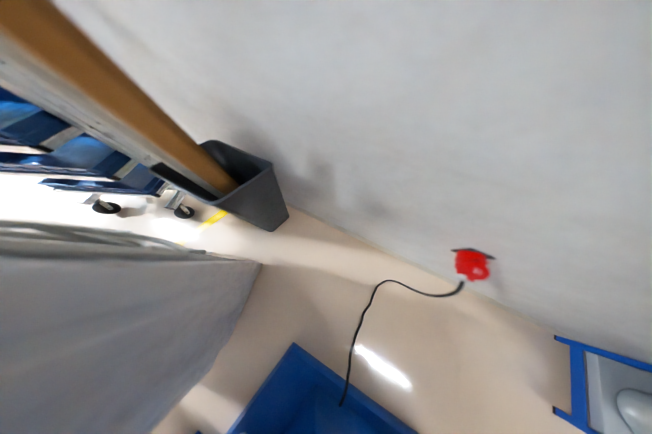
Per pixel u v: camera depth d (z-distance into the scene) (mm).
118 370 281
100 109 282
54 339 197
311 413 486
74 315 207
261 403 564
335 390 586
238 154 577
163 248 607
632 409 533
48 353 195
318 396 534
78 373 226
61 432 224
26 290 167
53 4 211
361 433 487
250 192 508
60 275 188
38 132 469
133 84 306
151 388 361
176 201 919
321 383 595
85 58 195
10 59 203
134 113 256
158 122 286
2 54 198
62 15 220
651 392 583
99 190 802
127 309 270
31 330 177
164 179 461
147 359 332
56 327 195
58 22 175
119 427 307
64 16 221
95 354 240
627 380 599
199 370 534
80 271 203
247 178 794
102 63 211
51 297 185
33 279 170
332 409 515
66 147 733
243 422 540
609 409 558
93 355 238
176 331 389
